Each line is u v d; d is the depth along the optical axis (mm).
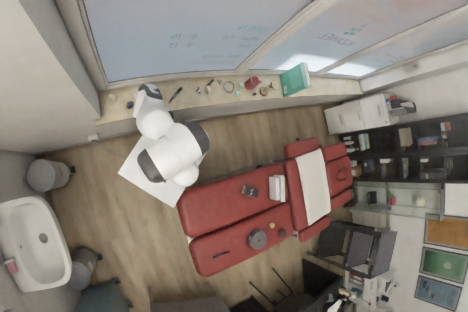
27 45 282
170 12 599
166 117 528
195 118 1880
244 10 678
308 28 881
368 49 1183
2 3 161
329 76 1858
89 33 535
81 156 1553
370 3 631
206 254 1328
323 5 635
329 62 1478
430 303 1708
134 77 1054
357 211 2873
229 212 1417
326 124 2880
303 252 2561
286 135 2507
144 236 1746
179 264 1861
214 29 785
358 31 923
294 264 2485
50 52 346
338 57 1370
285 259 2419
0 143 723
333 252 2578
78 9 401
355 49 1214
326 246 2504
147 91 656
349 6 671
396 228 2389
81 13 430
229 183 1436
